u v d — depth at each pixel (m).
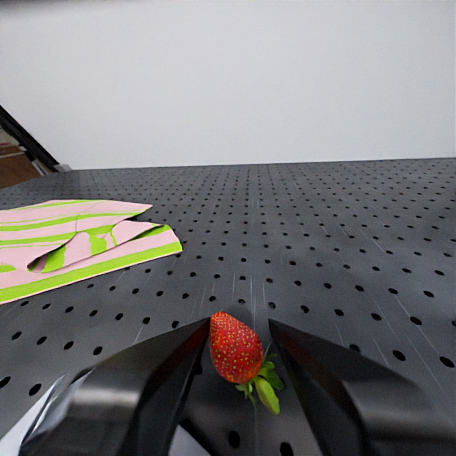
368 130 0.347
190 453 0.069
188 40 0.272
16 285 0.158
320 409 0.059
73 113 0.393
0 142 2.609
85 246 0.199
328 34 0.250
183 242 0.200
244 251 0.177
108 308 0.135
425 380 0.089
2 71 0.340
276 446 0.075
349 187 0.285
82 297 0.146
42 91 0.362
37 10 0.265
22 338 0.121
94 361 0.106
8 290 0.154
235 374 0.079
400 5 0.222
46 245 0.198
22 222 0.253
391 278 0.139
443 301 0.121
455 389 0.085
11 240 0.213
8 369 0.106
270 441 0.076
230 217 0.235
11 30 0.288
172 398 0.064
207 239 0.198
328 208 0.235
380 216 0.211
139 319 0.126
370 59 0.265
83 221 0.233
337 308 0.122
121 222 0.226
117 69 0.315
